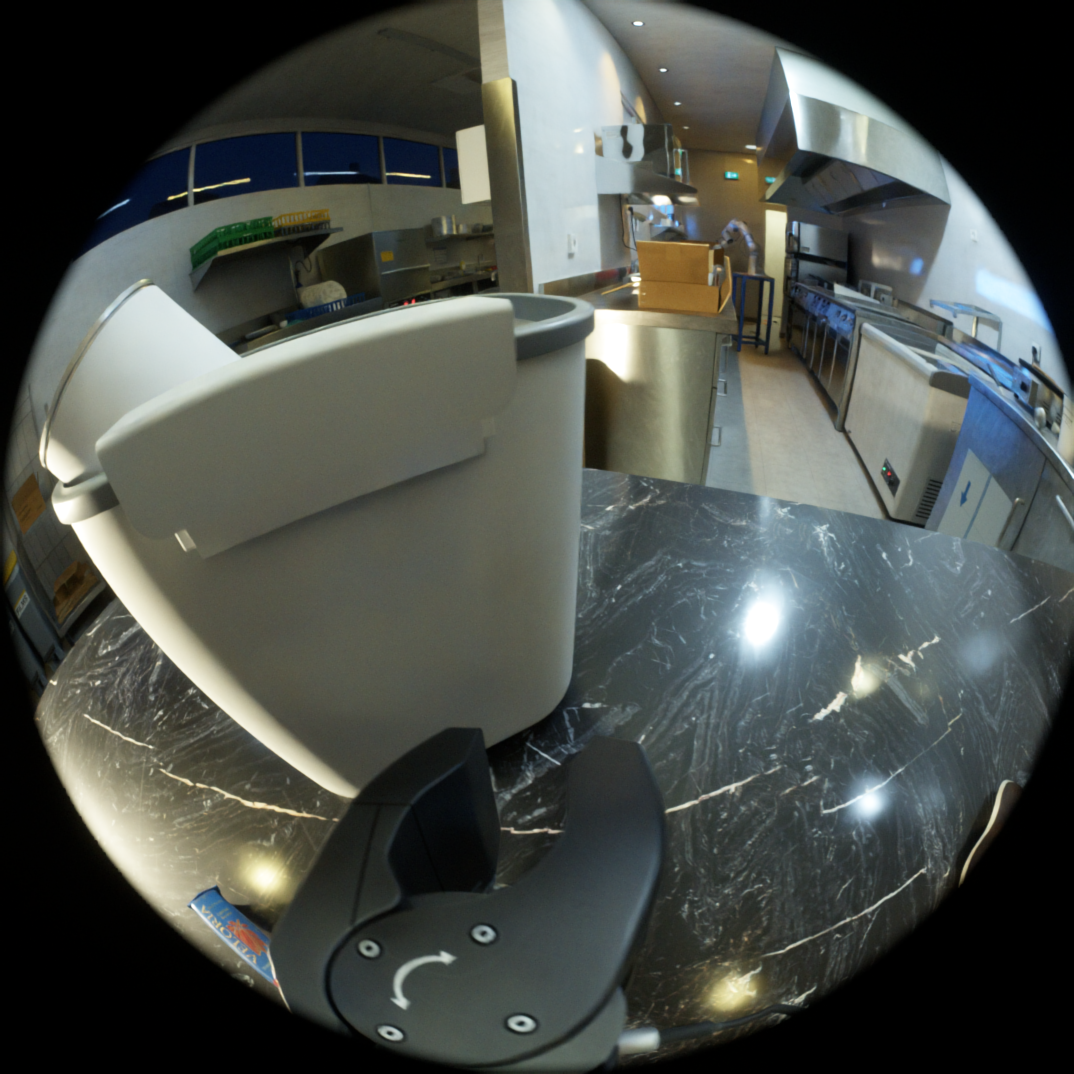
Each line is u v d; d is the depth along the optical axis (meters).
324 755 0.180
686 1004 0.117
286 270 2.767
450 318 0.081
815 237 3.573
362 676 0.164
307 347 0.070
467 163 1.105
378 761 0.205
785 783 0.228
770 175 2.897
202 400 0.061
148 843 0.164
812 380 3.559
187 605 0.106
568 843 0.079
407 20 0.963
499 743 0.279
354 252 2.888
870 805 0.196
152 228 1.463
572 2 0.875
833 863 0.172
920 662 0.277
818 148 1.532
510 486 0.153
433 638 0.174
